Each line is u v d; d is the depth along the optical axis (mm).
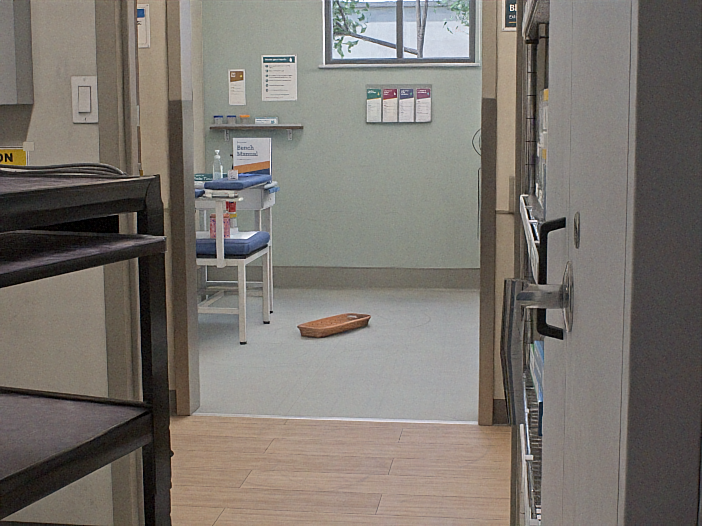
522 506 2528
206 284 6489
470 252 7222
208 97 7321
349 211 7294
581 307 689
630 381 436
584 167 677
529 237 1596
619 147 478
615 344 485
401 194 7233
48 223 1497
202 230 6449
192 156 4222
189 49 4164
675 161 422
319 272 7374
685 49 416
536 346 2112
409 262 7286
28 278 1394
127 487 2776
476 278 7237
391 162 7214
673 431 436
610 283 511
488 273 4003
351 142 7232
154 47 4072
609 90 525
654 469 439
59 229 1792
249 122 7306
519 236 2610
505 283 788
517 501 2645
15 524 2843
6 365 2790
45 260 1453
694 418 434
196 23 7146
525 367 2483
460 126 7123
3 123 2706
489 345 4038
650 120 421
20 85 2608
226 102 7309
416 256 7274
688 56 416
